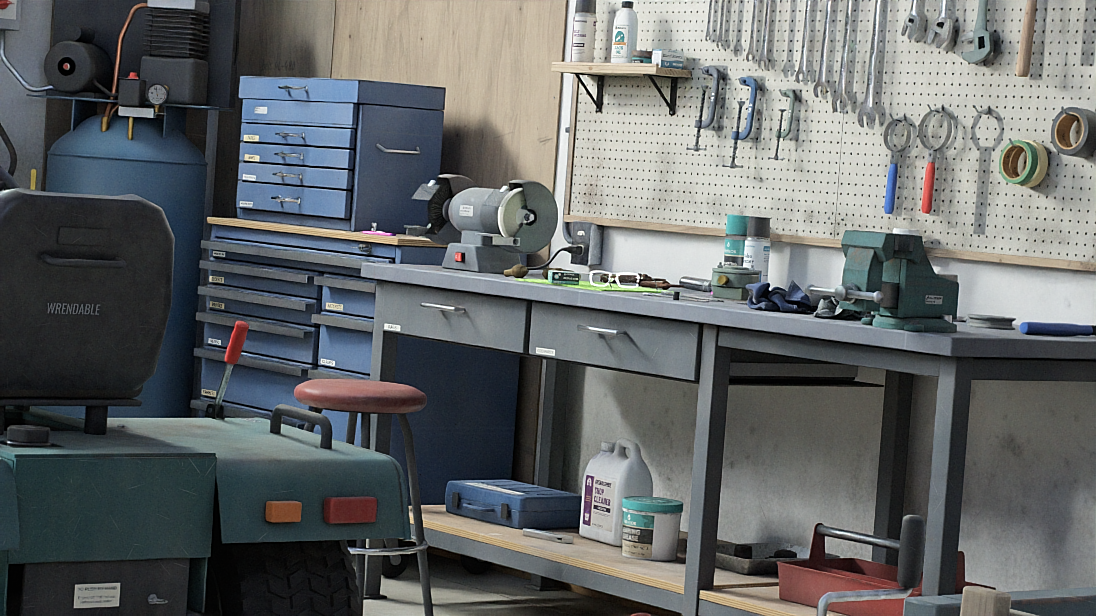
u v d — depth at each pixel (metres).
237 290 8.144
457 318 6.913
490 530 6.911
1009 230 6.290
